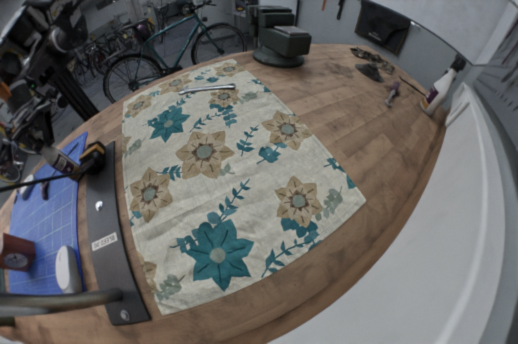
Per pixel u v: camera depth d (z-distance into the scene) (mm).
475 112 80
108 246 179
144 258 181
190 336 129
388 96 372
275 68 406
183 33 3432
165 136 288
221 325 141
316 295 153
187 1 4541
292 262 183
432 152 254
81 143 295
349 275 149
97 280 147
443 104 709
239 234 203
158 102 344
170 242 195
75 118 1844
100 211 207
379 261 88
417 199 169
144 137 289
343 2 1047
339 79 392
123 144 284
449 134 142
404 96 387
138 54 1122
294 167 250
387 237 161
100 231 190
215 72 397
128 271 164
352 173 243
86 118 455
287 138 278
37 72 174
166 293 159
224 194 231
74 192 226
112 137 299
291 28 332
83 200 221
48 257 143
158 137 287
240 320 145
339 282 150
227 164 254
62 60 229
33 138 122
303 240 196
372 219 202
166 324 135
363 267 143
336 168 248
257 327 140
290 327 111
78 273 143
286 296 161
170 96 352
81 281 139
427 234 62
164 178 244
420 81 867
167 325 134
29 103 100
